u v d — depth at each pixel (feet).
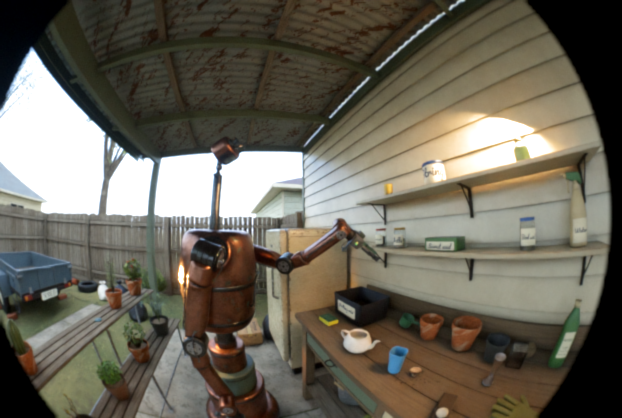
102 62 1.234
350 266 5.224
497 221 1.542
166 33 1.639
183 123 5.252
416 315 2.729
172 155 6.624
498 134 1.347
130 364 1.853
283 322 4.291
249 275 2.473
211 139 6.874
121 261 8.925
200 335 1.679
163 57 2.285
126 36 1.156
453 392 0.724
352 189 5.226
